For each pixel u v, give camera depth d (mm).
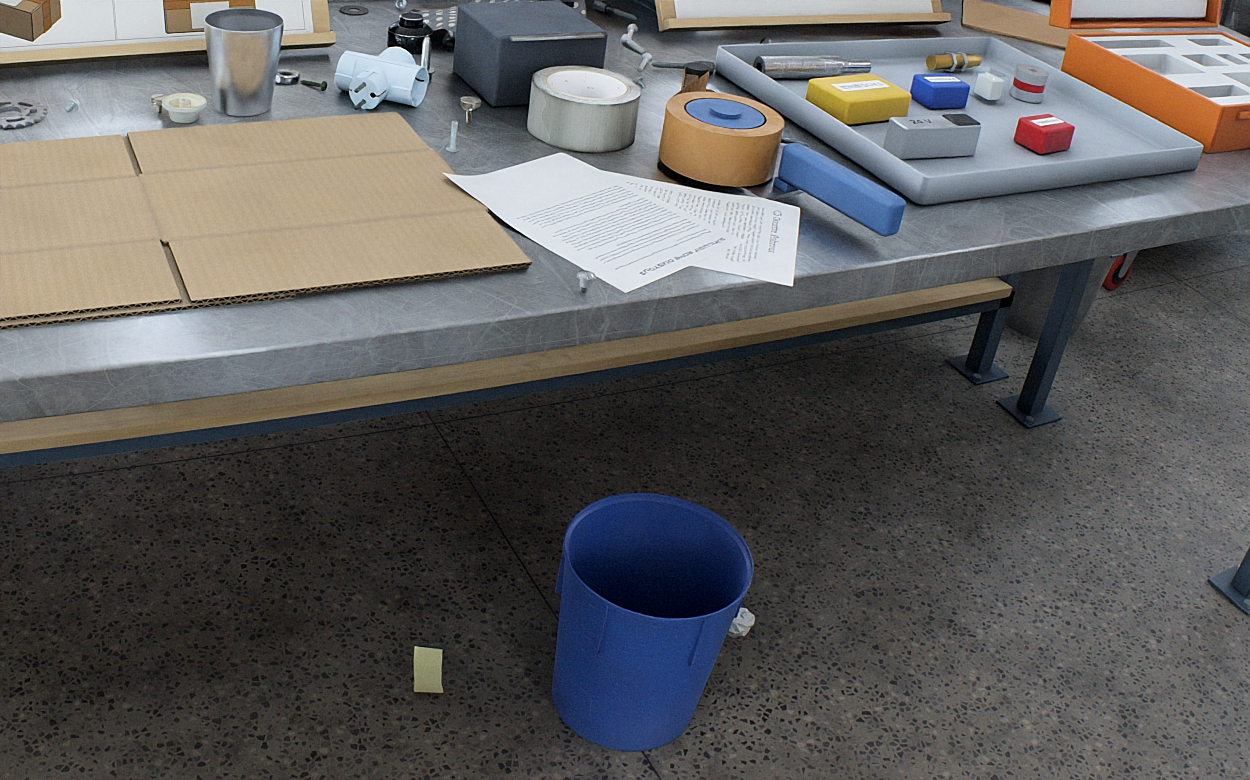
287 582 1792
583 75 1201
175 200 980
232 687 1595
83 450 1764
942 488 2063
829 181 1027
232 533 1882
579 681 1512
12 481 1948
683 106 1113
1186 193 1156
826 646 1710
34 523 1861
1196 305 2732
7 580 1741
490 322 862
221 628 1695
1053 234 1044
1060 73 1400
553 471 2075
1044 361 2223
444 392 1912
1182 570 1851
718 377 2366
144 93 1206
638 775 1491
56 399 774
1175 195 1149
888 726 1565
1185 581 1825
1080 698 1598
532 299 889
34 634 1648
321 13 1334
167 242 919
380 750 1514
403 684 1622
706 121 1082
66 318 818
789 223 1028
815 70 1358
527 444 2141
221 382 810
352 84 1195
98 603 1718
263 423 1849
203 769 1464
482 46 1233
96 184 998
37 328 810
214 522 1902
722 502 2016
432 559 1859
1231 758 1467
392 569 1833
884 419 2255
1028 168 1109
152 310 837
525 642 1707
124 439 1779
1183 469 2117
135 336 811
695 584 1610
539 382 1995
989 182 1097
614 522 1611
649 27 1512
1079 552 1901
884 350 2485
